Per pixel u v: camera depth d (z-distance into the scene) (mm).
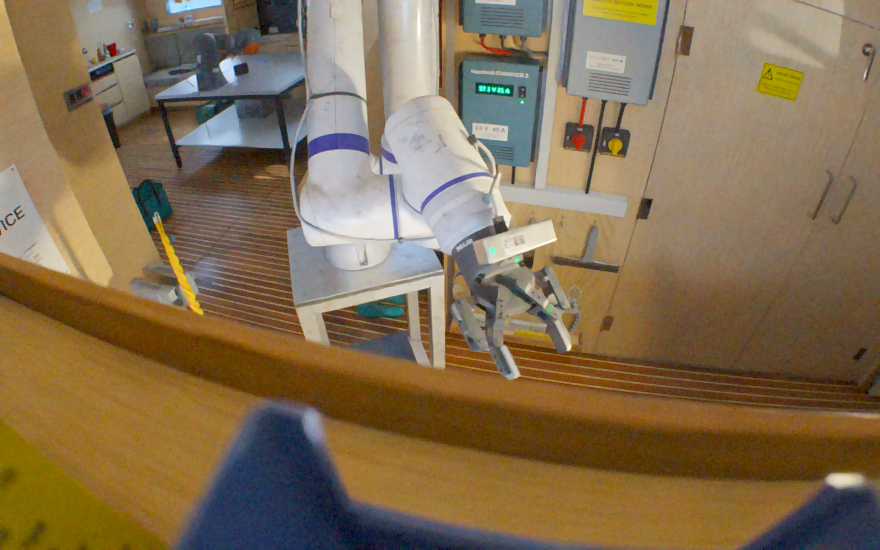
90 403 162
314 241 630
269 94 2948
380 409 153
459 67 1236
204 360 167
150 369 181
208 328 157
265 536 72
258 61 3661
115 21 4343
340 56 642
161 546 105
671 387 1812
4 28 506
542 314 522
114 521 88
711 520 127
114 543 87
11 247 621
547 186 1495
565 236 1607
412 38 834
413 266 1190
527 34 1119
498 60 1205
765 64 1050
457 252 508
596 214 1517
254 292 2322
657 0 965
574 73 1154
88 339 192
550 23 1161
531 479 147
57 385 167
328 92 629
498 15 1103
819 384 1732
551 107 1290
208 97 3070
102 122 1416
